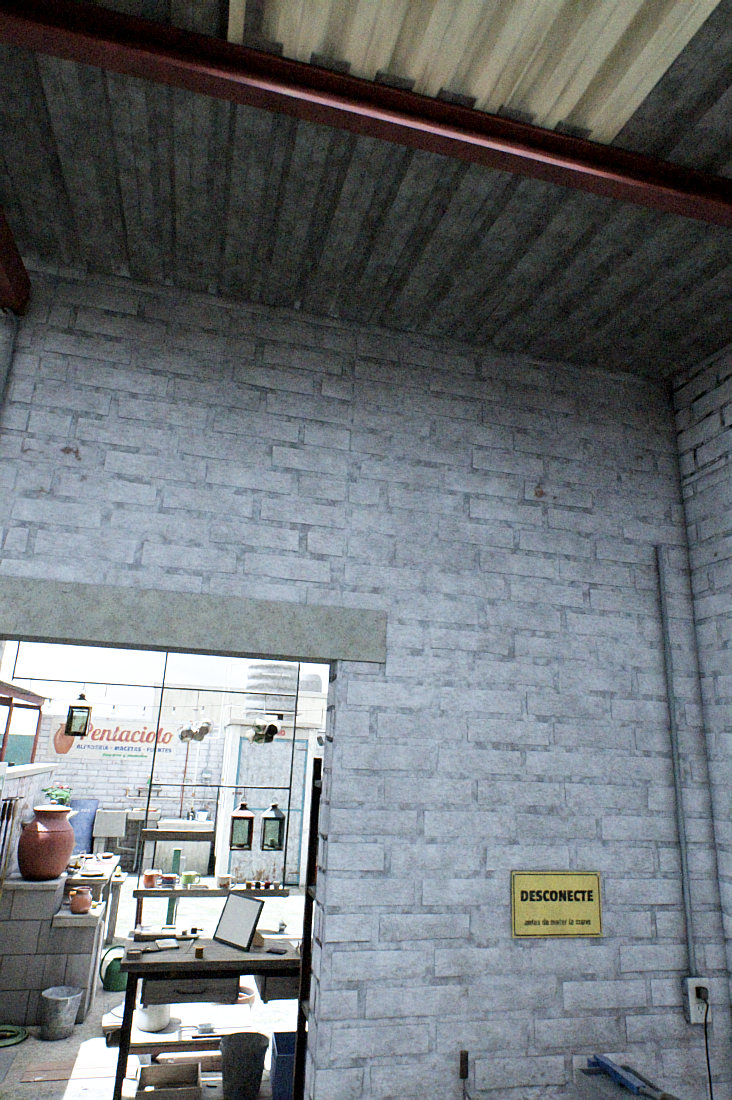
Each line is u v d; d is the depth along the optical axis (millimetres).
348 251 2129
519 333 2531
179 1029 4012
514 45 1438
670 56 1437
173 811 10953
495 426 2528
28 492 2054
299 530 2233
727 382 2478
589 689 2337
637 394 2729
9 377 2133
